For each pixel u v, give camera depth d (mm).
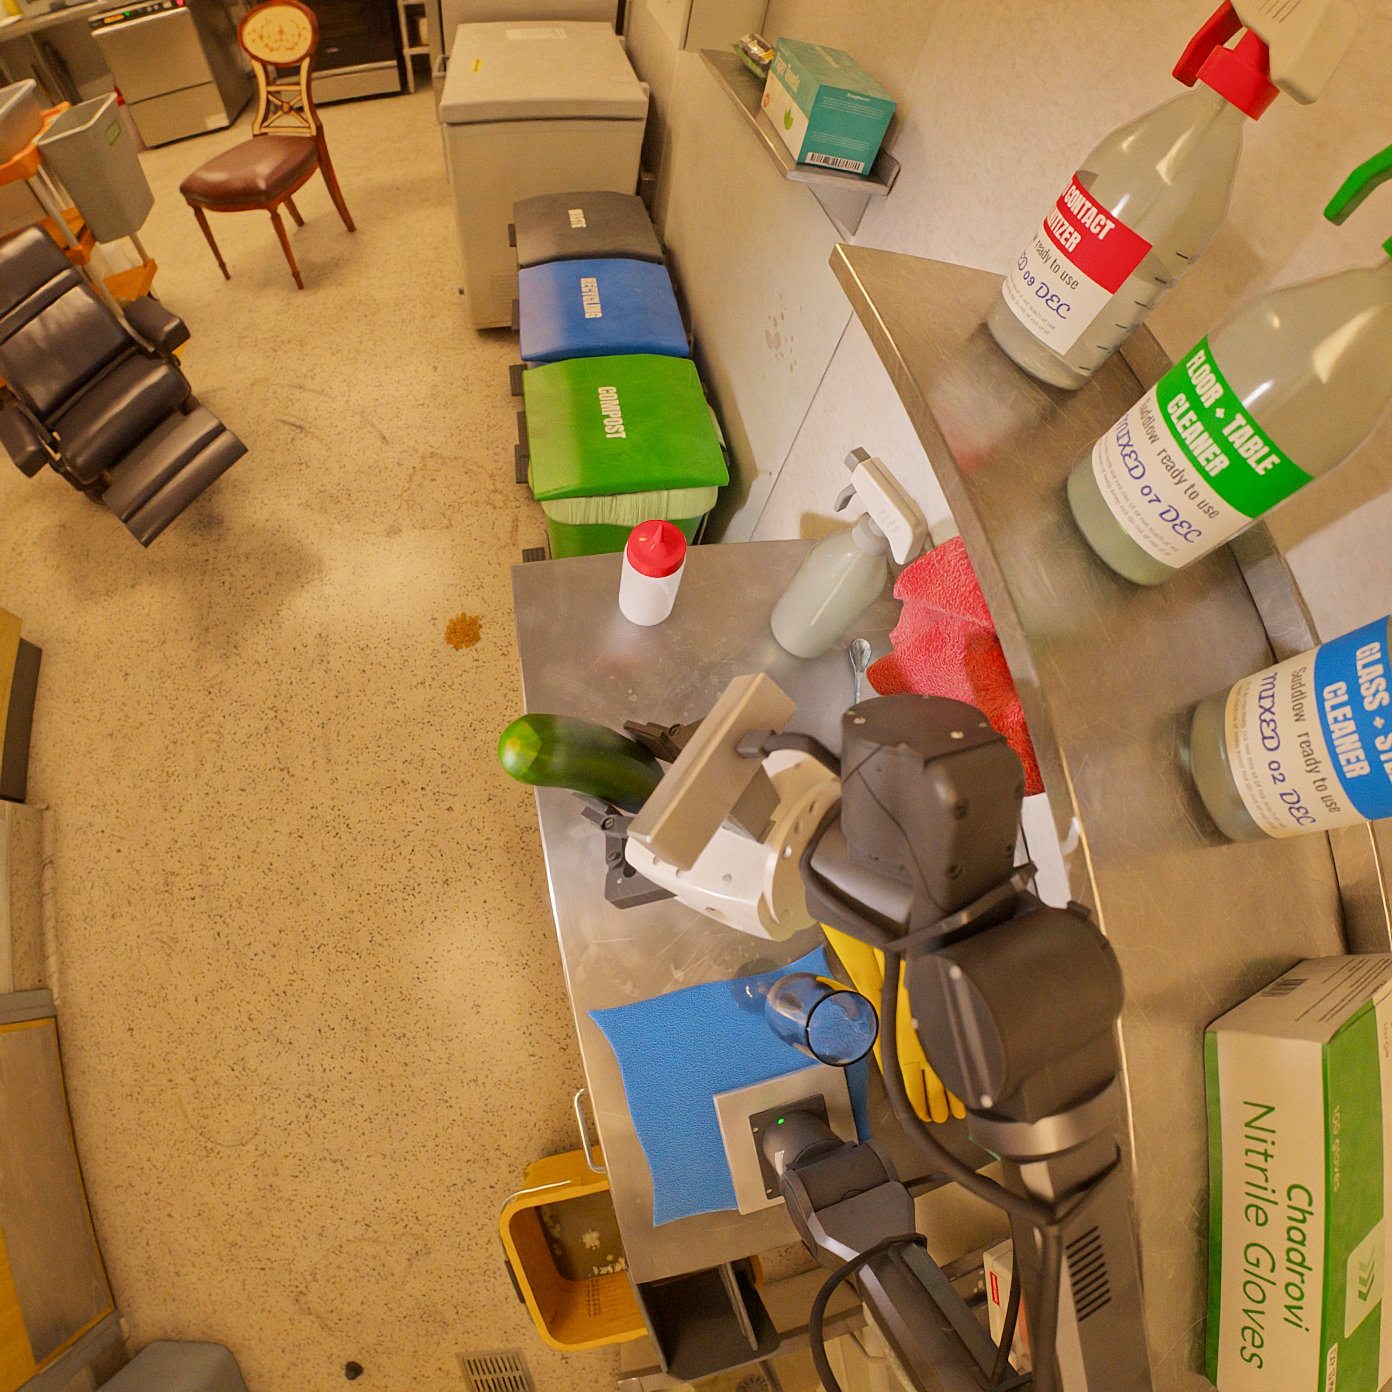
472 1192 1160
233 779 1344
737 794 257
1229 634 280
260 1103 1127
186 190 1386
